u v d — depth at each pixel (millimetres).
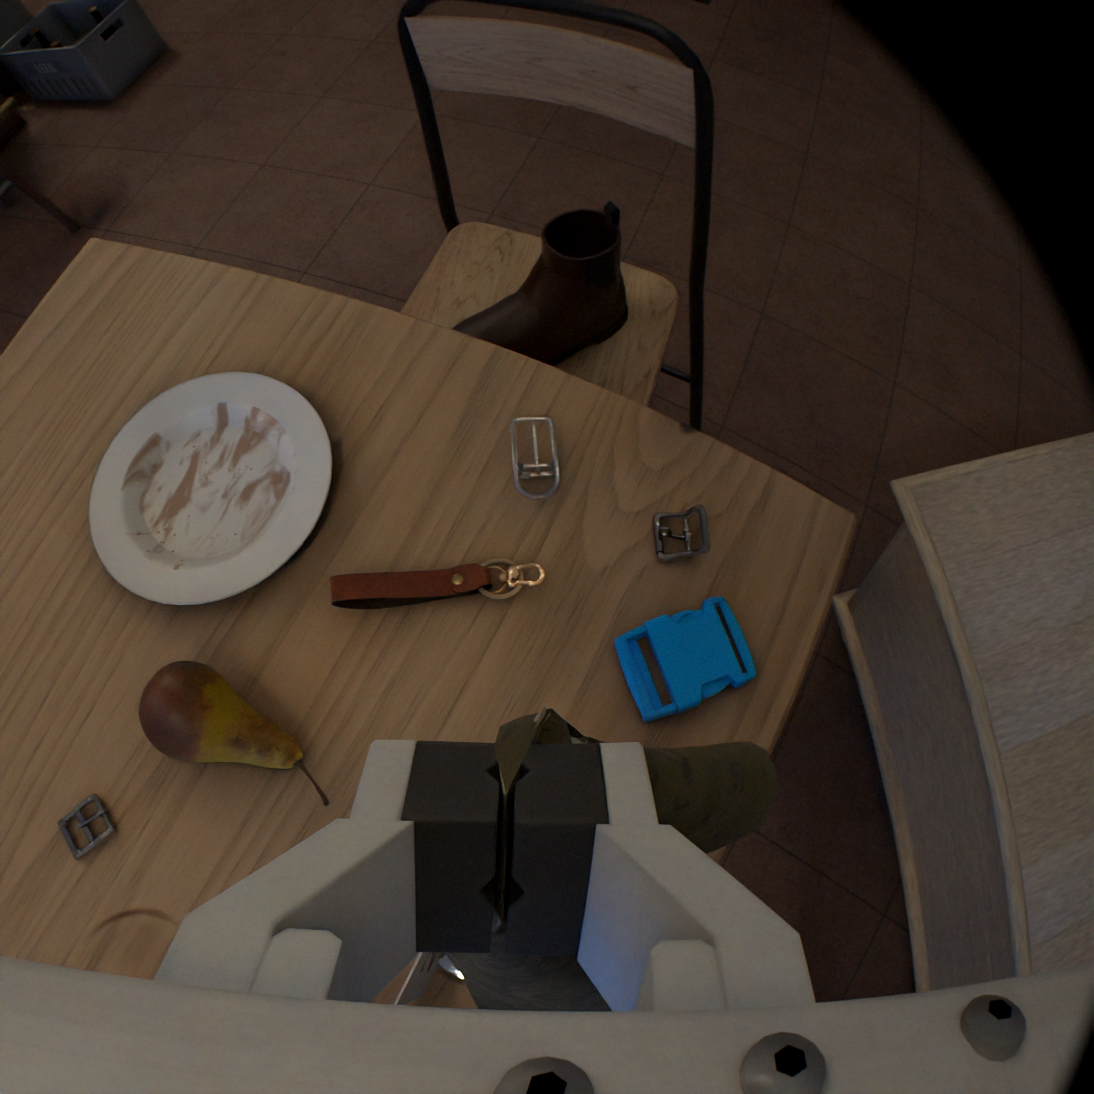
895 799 910
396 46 1759
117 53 2010
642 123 694
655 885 66
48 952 651
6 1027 53
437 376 641
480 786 84
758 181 1281
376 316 677
